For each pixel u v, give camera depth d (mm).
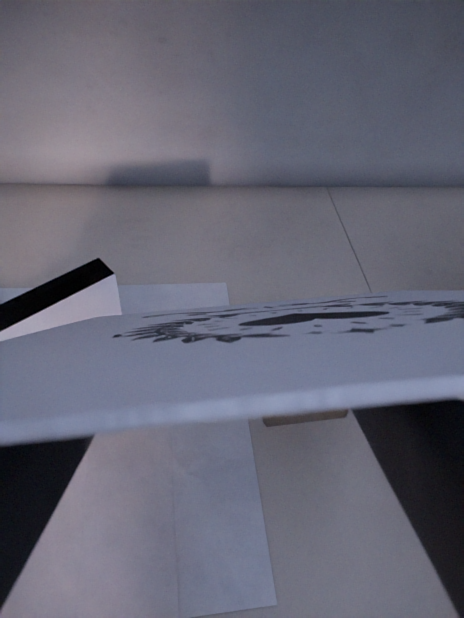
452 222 724
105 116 619
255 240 650
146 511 400
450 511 75
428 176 770
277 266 620
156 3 524
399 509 424
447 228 712
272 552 390
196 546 386
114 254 604
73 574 365
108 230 633
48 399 66
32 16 520
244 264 616
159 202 685
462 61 624
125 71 577
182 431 451
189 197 700
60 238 613
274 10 545
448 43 602
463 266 657
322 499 423
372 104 655
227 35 559
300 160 712
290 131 671
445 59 618
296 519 409
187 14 537
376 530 410
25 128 618
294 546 394
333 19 561
